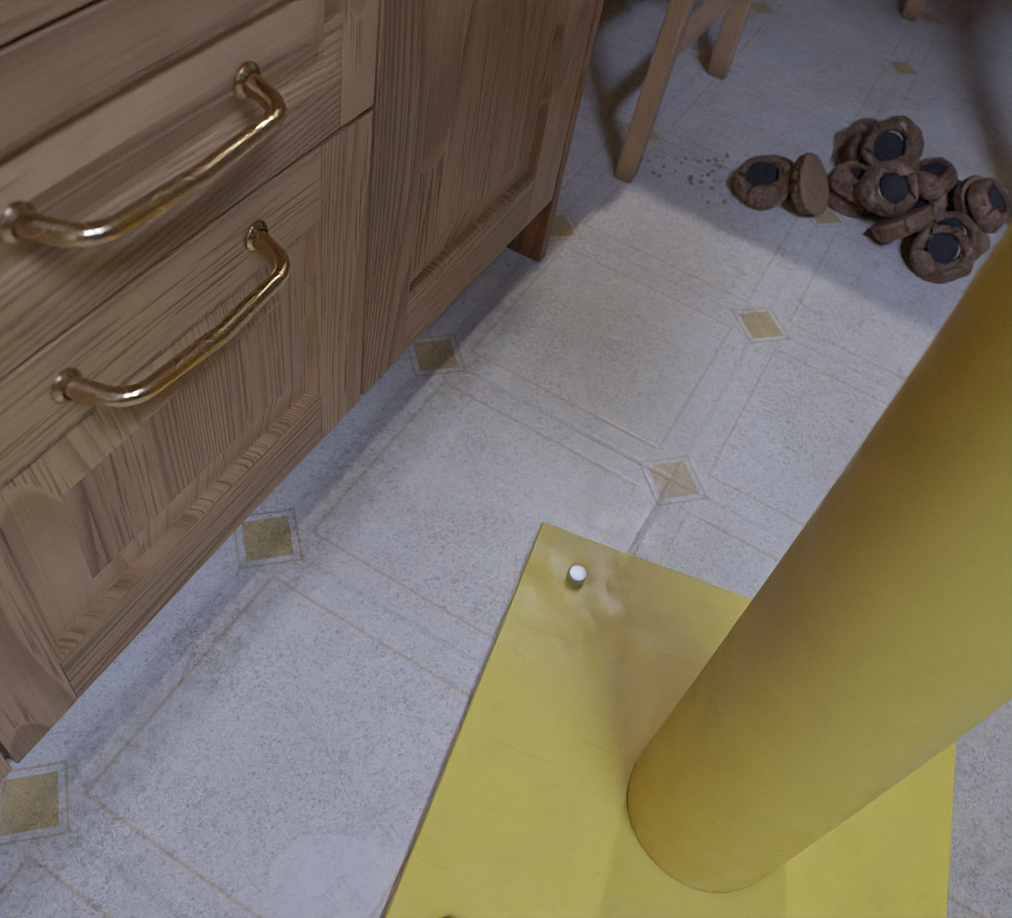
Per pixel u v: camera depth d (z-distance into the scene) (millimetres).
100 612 637
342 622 843
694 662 857
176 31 435
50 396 482
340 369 802
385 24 598
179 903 677
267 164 559
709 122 1484
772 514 997
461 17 691
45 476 518
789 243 1310
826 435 1083
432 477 959
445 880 706
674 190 1346
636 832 746
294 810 733
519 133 914
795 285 1251
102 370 512
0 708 573
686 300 1195
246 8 472
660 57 1217
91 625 632
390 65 630
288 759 758
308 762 759
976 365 347
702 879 706
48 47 373
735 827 621
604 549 920
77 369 492
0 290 420
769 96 1572
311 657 817
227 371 637
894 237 1300
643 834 734
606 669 839
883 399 1138
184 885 685
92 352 496
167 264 519
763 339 1172
